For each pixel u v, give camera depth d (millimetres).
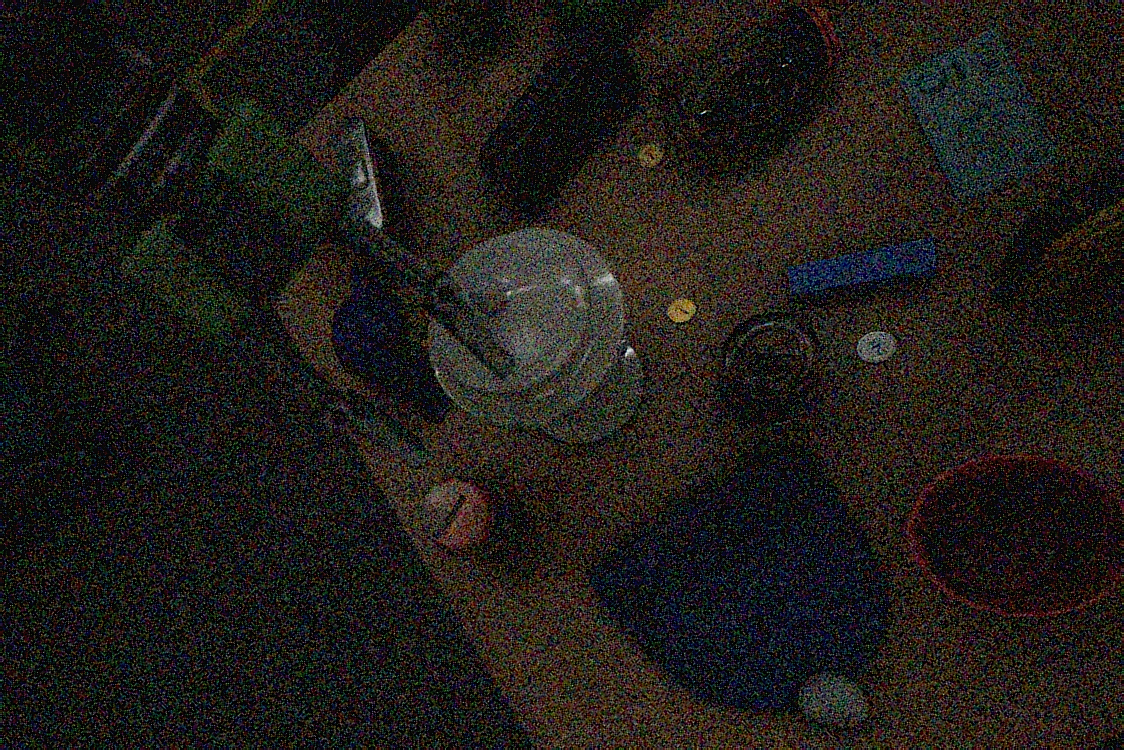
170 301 419
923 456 724
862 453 741
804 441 759
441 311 491
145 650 2005
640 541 779
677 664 762
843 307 762
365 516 1816
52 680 2104
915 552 635
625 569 783
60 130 387
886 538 727
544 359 605
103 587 2081
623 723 789
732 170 816
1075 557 653
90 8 371
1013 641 687
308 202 414
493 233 906
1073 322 700
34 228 2333
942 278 737
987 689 689
